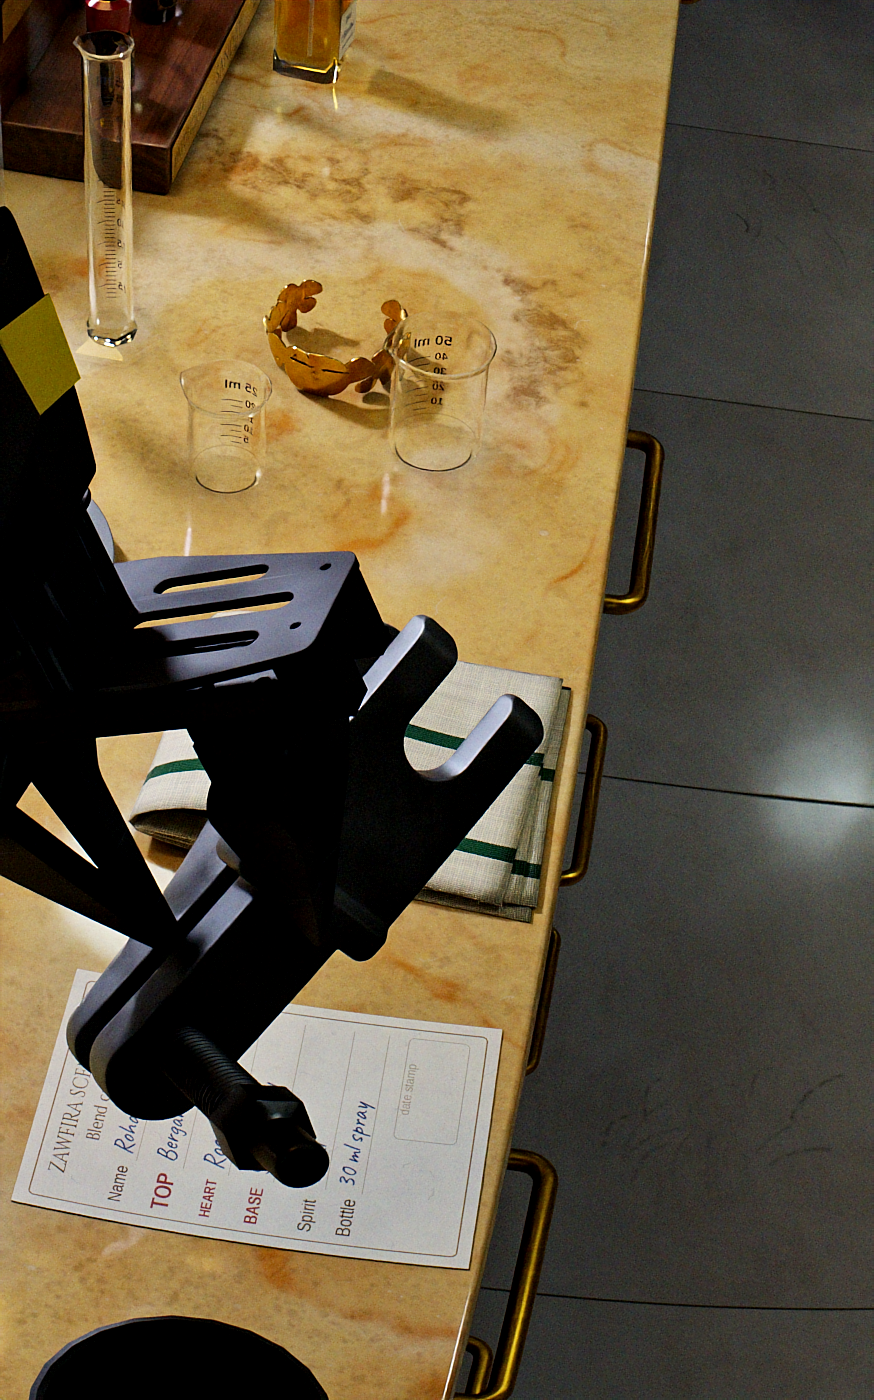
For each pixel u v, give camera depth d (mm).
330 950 522
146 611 489
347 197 1071
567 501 876
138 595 499
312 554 488
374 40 1213
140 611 490
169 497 865
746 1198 1422
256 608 810
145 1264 538
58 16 1138
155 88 1097
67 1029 527
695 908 1713
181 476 878
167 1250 544
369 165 1098
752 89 2980
